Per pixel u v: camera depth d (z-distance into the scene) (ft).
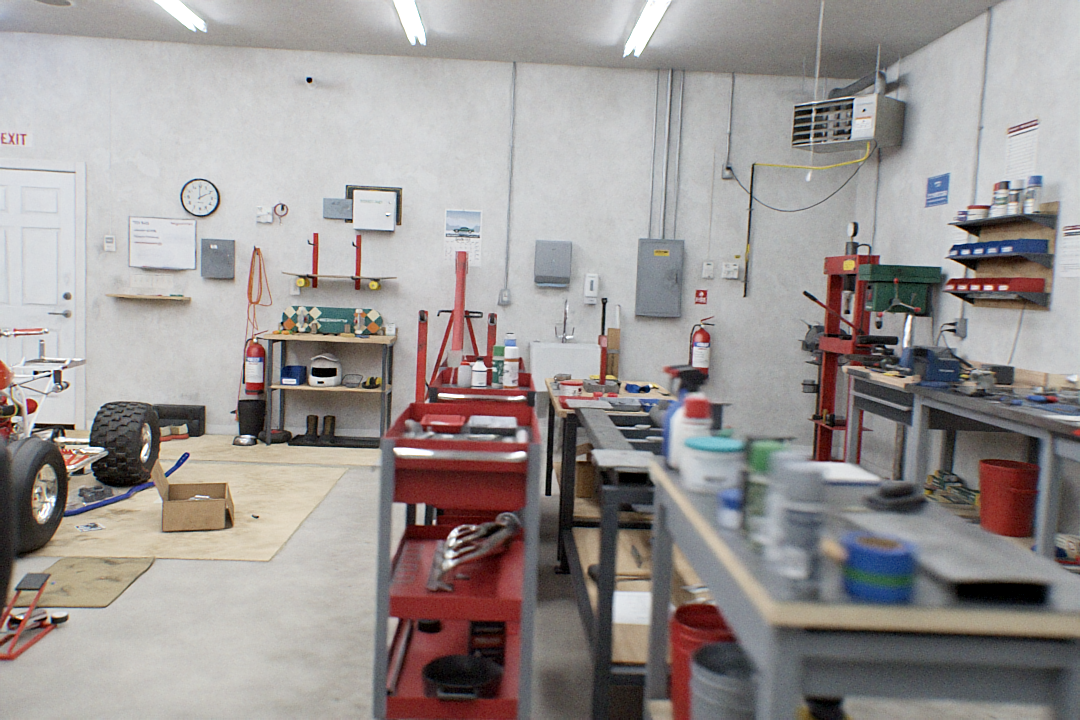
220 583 12.826
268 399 22.910
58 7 20.929
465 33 21.308
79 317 23.920
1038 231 16.066
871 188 23.522
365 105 23.811
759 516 5.325
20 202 23.702
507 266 24.192
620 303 24.459
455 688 8.302
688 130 24.166
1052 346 15.598
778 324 24.660
